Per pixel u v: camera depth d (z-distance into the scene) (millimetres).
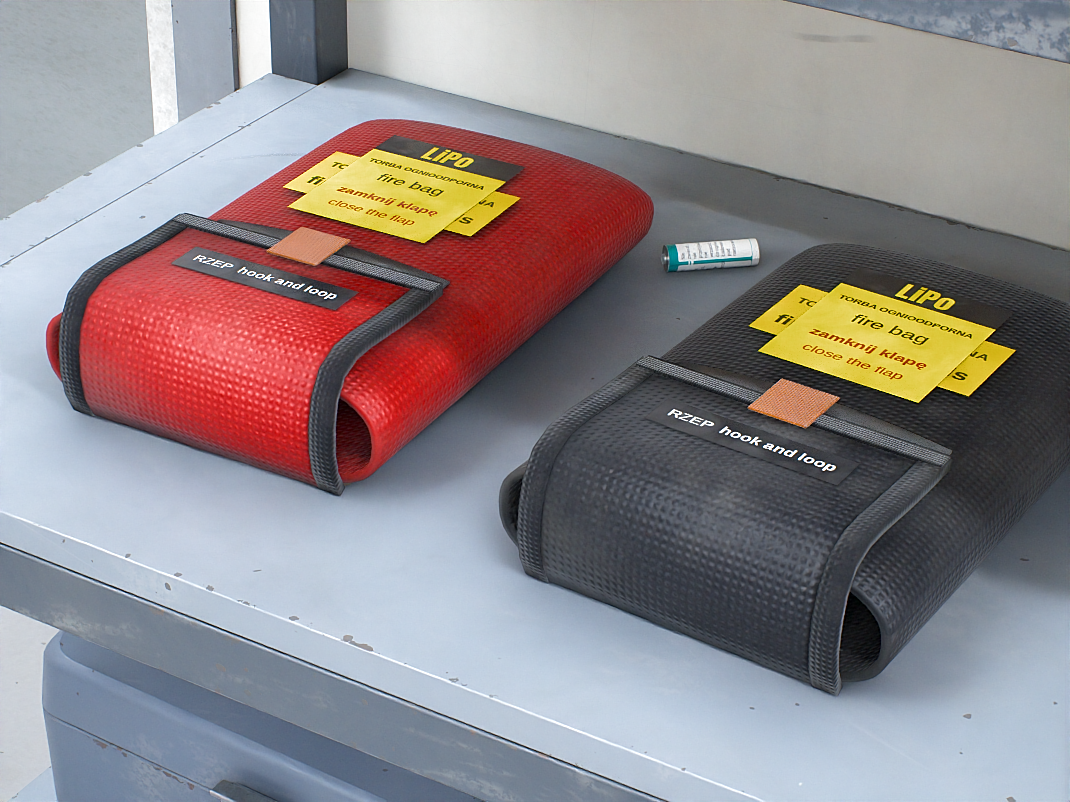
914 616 936
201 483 1070
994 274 1261
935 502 971
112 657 1307
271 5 1454
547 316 1164
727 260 1252
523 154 1239
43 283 1231
